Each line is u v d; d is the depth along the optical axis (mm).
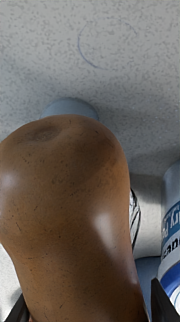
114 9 273
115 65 297
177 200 315
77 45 286
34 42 283
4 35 279
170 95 315
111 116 322
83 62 294
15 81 299
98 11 274
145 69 301
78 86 305
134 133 333
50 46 286
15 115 316
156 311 163
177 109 323
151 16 278
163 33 285
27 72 296
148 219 393
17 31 278
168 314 153
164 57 296
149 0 271
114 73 301
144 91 311
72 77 301
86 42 286
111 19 277
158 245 416
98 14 275
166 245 296
